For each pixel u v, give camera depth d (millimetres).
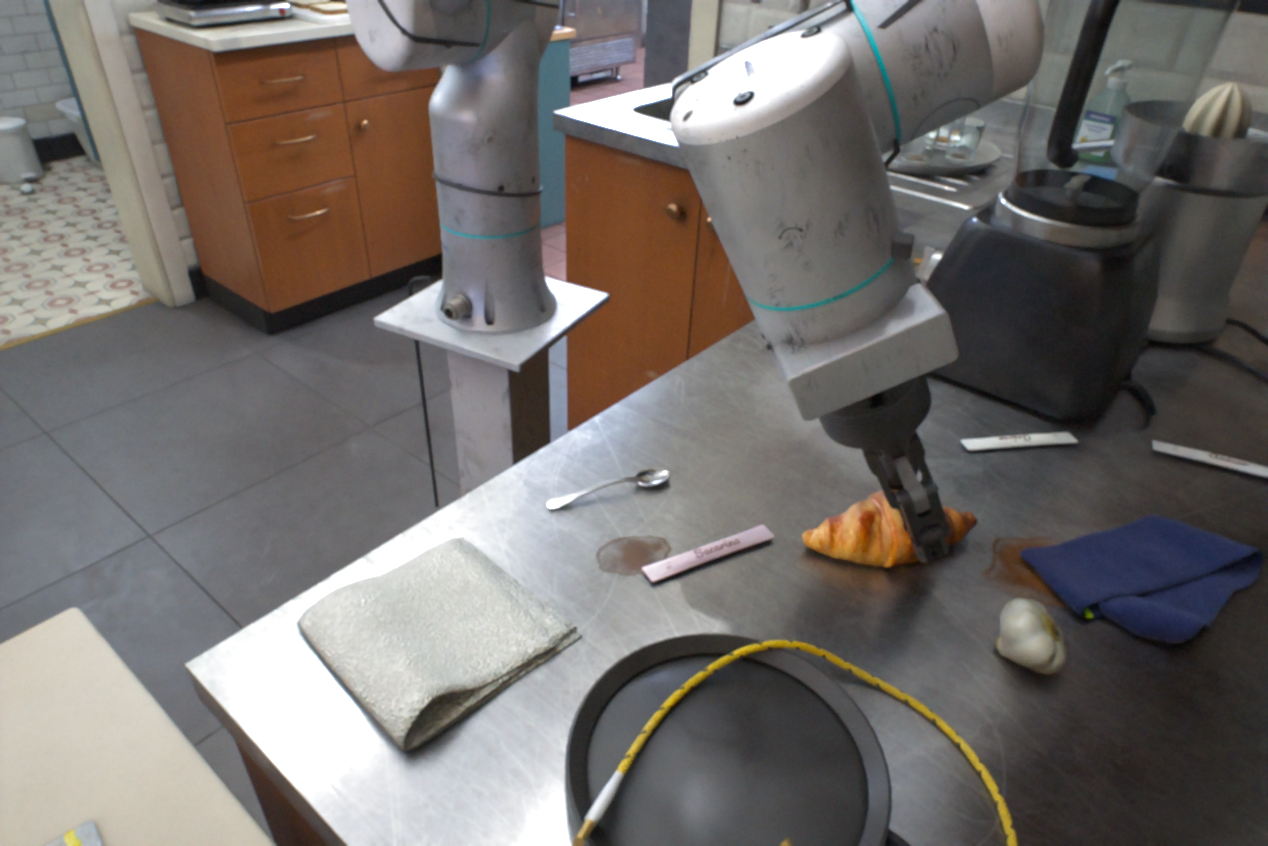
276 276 2562
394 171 2739
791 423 781
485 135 913
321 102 2452
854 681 538
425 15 795
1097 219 743
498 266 1002
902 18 472
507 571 608
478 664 528
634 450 737
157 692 1564
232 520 1963
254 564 1848
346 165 2596
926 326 456
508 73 897
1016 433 782
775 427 775
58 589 1765
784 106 394
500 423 1135
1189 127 882
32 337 2623
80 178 3831
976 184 1405
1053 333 766
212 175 2467
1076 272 743
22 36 3738
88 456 2142
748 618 579
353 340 2689
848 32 480
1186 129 885
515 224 983
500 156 930
